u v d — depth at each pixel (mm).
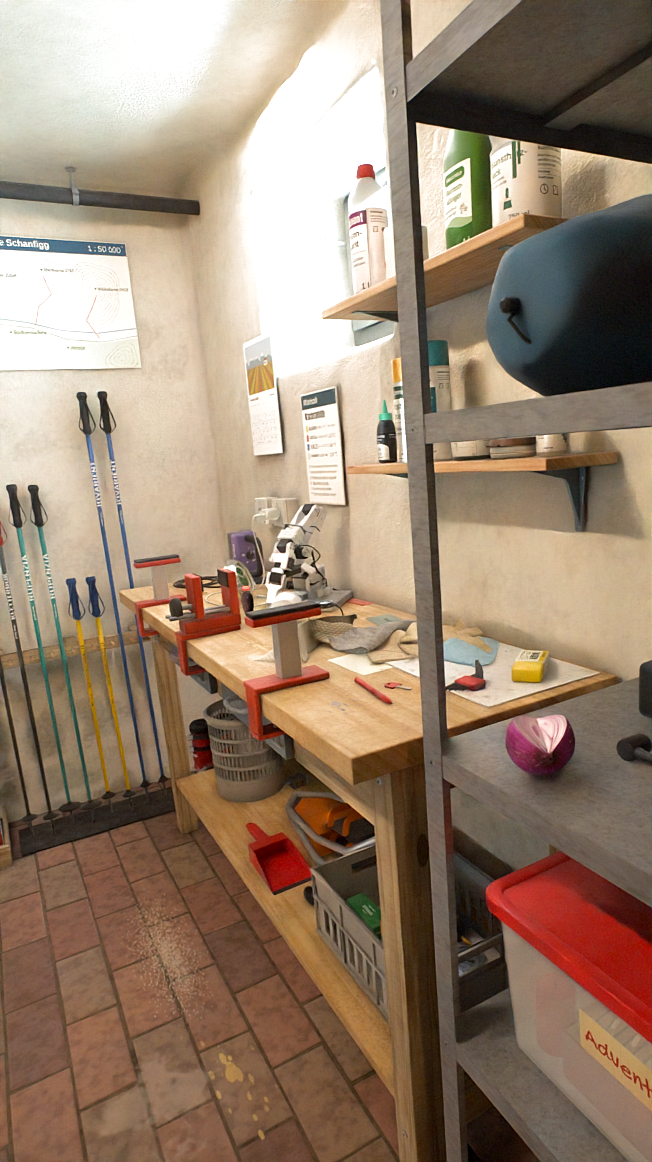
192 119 2003
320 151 1816
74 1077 1483
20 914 2048
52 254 2391
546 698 1053
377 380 1629
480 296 1272
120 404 2581
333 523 1941
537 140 769
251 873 1804
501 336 634
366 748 924
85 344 2484
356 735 969
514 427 602
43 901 2108
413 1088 1086
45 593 2556
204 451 2763
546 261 576
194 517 2782
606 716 864
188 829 2435
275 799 2190
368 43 1435
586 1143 742
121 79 1775
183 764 2390
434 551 787
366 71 1462
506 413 608
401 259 700
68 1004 1684
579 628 1196
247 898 2043
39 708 2609
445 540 1495
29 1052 1554
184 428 2709
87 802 2540
